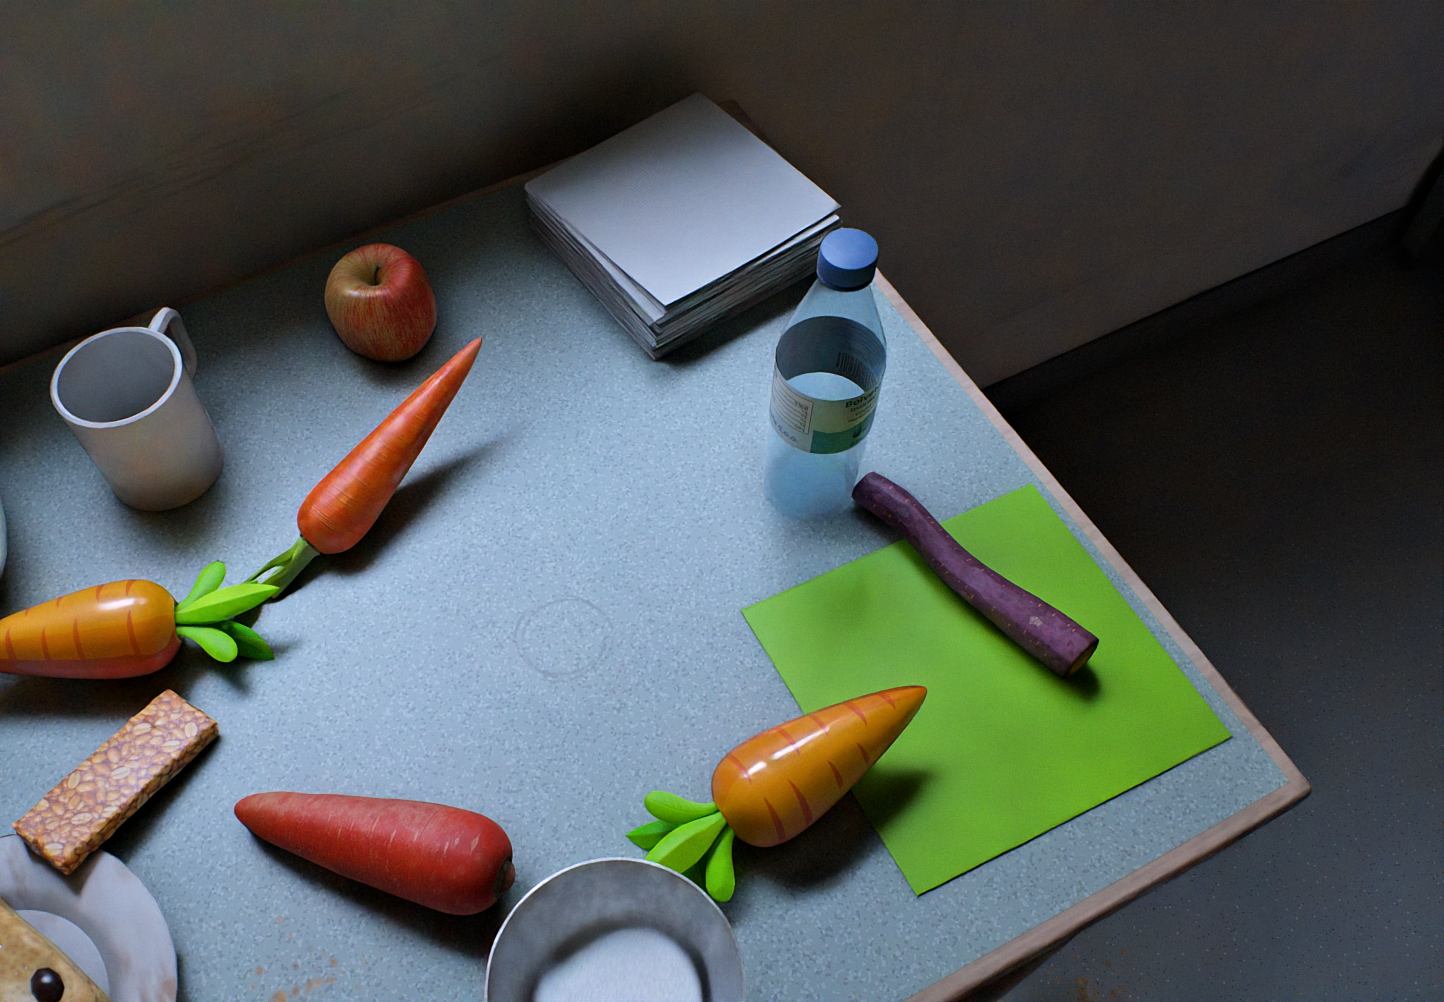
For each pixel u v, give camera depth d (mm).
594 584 817
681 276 883
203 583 785
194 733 749
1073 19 1208
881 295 938
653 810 709
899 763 752
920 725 764
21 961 648
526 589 815
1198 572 1682
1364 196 1811
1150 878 718
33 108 797
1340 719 1574
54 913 707
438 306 937
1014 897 713
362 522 808
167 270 951
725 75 1062
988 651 788
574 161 945
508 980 656
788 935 703
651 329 891
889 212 1317
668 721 768
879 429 877
